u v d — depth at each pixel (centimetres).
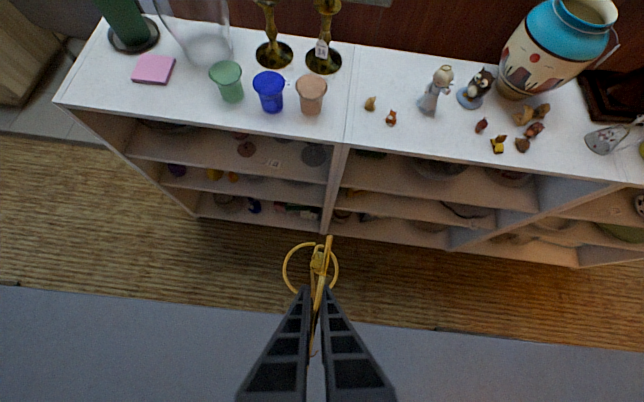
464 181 81.7
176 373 35.5
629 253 110.6
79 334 36.4
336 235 134.0
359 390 7.9
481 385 37.1
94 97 58.9
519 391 37.1
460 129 61.8
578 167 60.0
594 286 132.7
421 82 66.1
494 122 63.1
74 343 36.0
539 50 51.6
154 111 58.6
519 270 133.3
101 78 60.8
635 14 75.4
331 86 63.9
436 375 37.2
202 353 36.4
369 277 127.8
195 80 62.2
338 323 12.0
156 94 60.2
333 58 65.1
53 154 140.2
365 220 129.5
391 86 65.0
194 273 123.8
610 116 62.8
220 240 129.7
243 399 7.6
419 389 36.5
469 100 63.0
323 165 80.8
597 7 50.8
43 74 157.3
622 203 82.3
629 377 38.5
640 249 98.7
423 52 93.9
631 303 130.9
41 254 122.7
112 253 124.7
